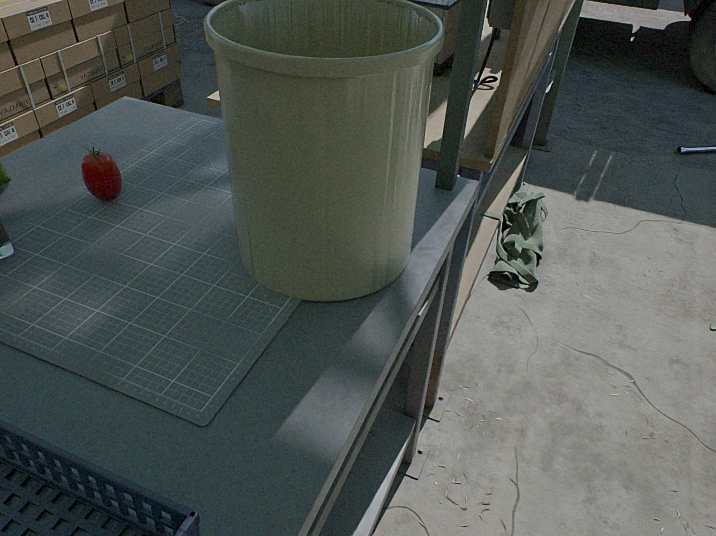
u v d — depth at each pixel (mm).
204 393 598
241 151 623
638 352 1796
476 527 1336
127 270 747
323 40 747
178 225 829
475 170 1105
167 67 2885
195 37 3936
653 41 4307
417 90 592
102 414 576
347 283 702
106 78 2533
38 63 2204
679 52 4129
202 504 508
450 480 1427
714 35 3328
